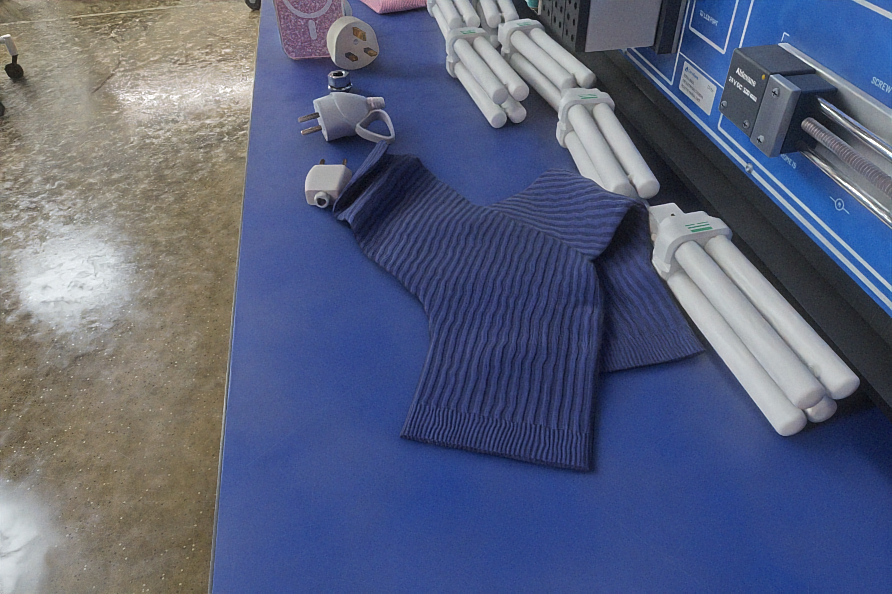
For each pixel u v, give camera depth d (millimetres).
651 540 289
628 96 571
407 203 489
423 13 824
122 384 1366
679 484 310
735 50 374
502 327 382
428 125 593
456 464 321
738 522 294
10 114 2381
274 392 359
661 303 393
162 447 1243
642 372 363
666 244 389
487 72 581
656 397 350
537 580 277
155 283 1615
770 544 286
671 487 309
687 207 484
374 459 325
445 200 489
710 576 276
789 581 273
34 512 1144
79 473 1203
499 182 516
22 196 1945
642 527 294
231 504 308
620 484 311
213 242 1737
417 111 615
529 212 470
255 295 421
